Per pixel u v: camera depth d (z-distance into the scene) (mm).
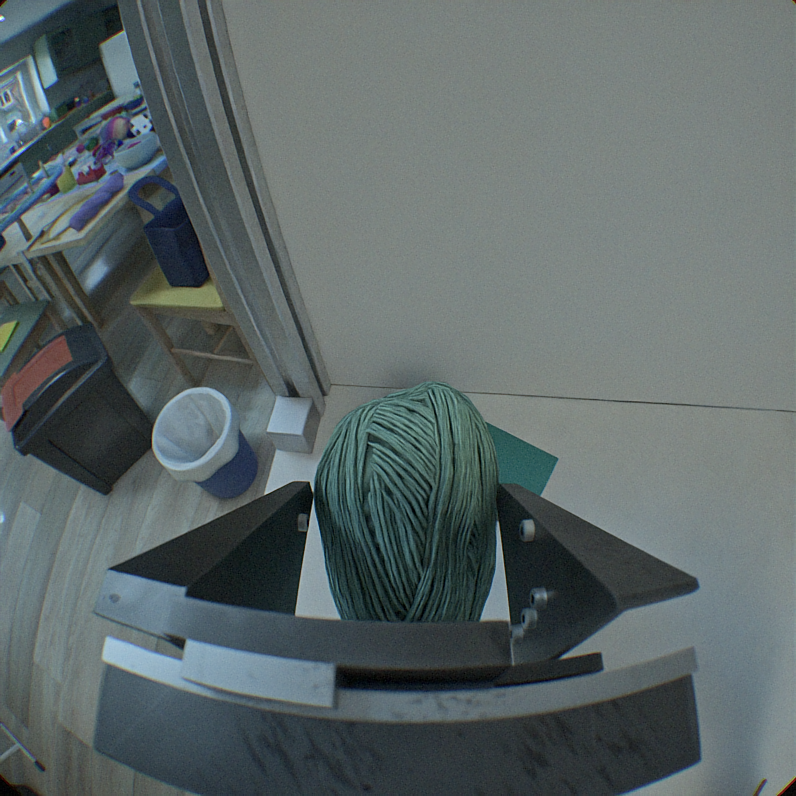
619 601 56
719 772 149
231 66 165
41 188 716
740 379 327
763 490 307
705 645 237
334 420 400
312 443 379
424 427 140
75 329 1005
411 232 264
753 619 236
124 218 2421
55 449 928
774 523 284
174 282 1054
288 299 308
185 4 108
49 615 914
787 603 231
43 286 1867
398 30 153
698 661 230
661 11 107
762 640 220
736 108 136
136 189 924
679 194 199
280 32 154
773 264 214
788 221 180
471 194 234
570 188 218
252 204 225
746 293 244
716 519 302
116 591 56
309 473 370
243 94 186
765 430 344
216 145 178
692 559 286
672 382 350
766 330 268
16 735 551
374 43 160
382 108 193
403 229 263
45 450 896
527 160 208
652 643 251
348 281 307
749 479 317
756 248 209
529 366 363
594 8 121
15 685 703
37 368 888
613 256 252
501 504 147
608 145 188
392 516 133
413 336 351
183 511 1156
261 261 248
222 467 1030
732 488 316
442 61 166
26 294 2097
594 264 261
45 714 671
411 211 251
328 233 272
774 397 338
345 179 235
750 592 252
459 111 190
